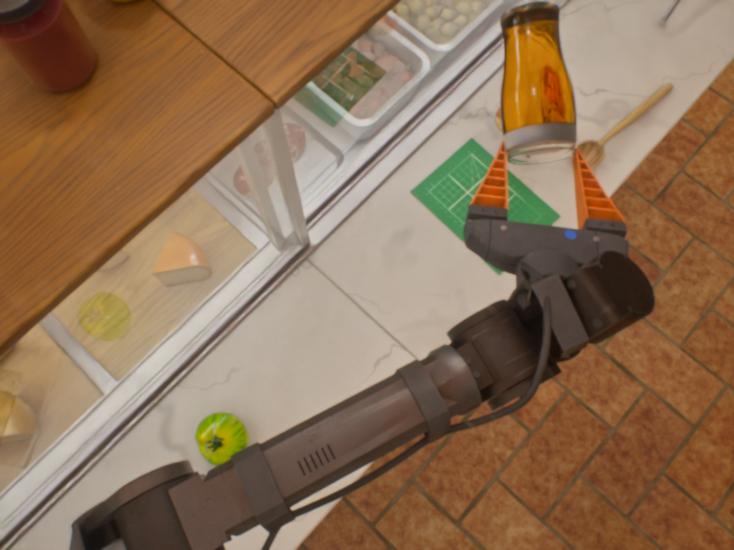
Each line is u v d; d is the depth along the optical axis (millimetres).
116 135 503
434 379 465
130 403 820
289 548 781
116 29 535
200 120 506
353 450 443
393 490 1641
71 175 492
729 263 1834
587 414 1699
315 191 1005
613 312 456
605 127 967
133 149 498
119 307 947
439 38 1062
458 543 1600
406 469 1658
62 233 476
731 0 1041
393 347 861
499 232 598
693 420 1691
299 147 1036
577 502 1628
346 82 1024
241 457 435
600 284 466
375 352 859
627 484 1641
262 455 434
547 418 1697
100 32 534
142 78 519
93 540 479
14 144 501
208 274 940
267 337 867
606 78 995
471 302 880
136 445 822
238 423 791
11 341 456
